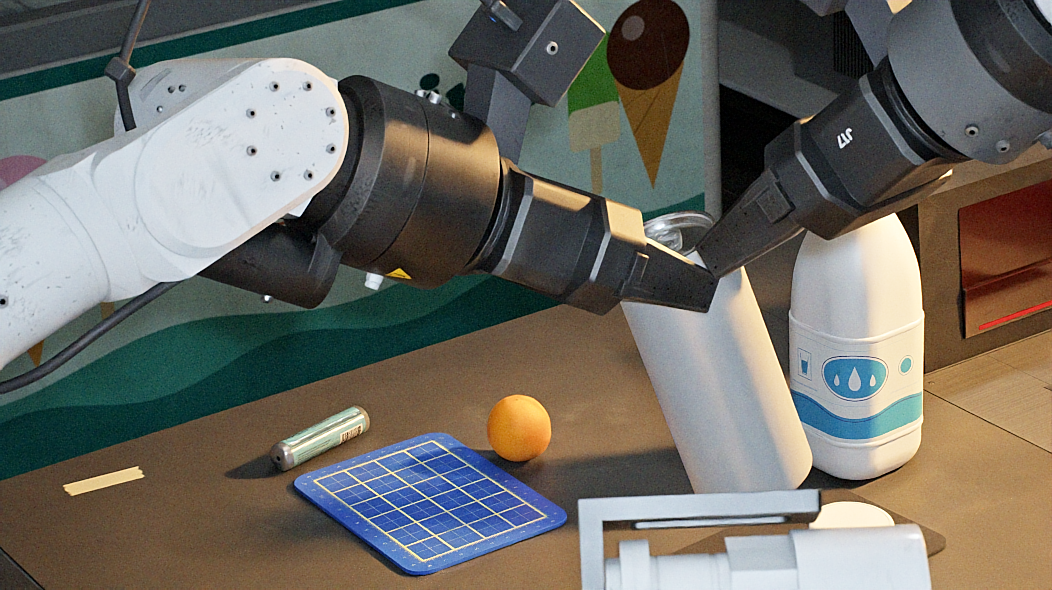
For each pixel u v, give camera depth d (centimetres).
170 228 112.8
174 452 196.9
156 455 196.6
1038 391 199.1
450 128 123.0
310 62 349.7
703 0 384.1
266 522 185.9
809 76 477.5
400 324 371.4
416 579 177.3
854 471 185.7
